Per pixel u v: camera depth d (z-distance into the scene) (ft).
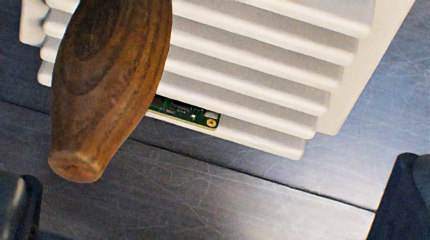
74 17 0.813
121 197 1.652
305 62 1.324
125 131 0.783
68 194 1.636
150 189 1.670
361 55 1.371
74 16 0.814
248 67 1.328
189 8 1.260
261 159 1.680
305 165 1.666
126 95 0.776
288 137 1.473
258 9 1.277
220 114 1.437
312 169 1.671
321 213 1.710
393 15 1.295
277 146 1.465
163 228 1.638
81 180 0.780
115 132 0.772
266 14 1.275
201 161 1.717
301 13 1.220
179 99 1.418
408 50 1.383
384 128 1.538
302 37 1.268
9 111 1.694
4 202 0.458
